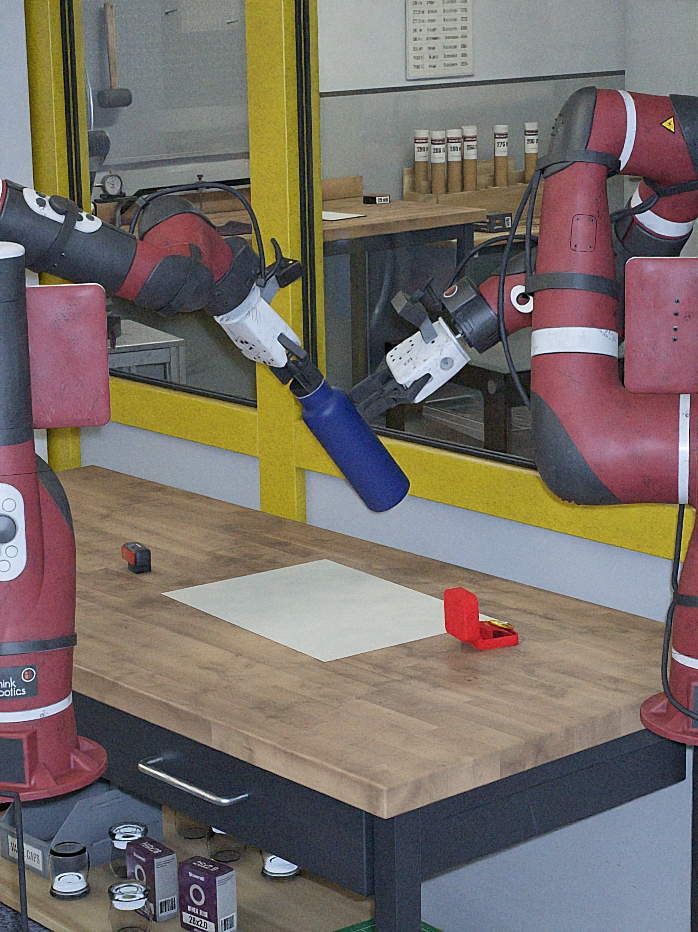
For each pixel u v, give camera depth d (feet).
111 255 9.280
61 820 12.811
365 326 25.134
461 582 10.900
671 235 9.536
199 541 11.762
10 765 8.237
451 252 24.193
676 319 8.620
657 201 9.426
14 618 8.196
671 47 26.919
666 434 8.749
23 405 8.130
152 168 23.144
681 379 8.673
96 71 22.446
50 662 8.281
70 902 11.947
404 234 22.977
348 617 10.359
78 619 10.426
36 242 9.156
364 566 11.219
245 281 10.040
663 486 8.806
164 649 9.949
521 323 10.424
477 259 24.284
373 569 11.161
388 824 8.540
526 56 26.401
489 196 25.438
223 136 23.612
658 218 9.476
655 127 9.071
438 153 24.951
